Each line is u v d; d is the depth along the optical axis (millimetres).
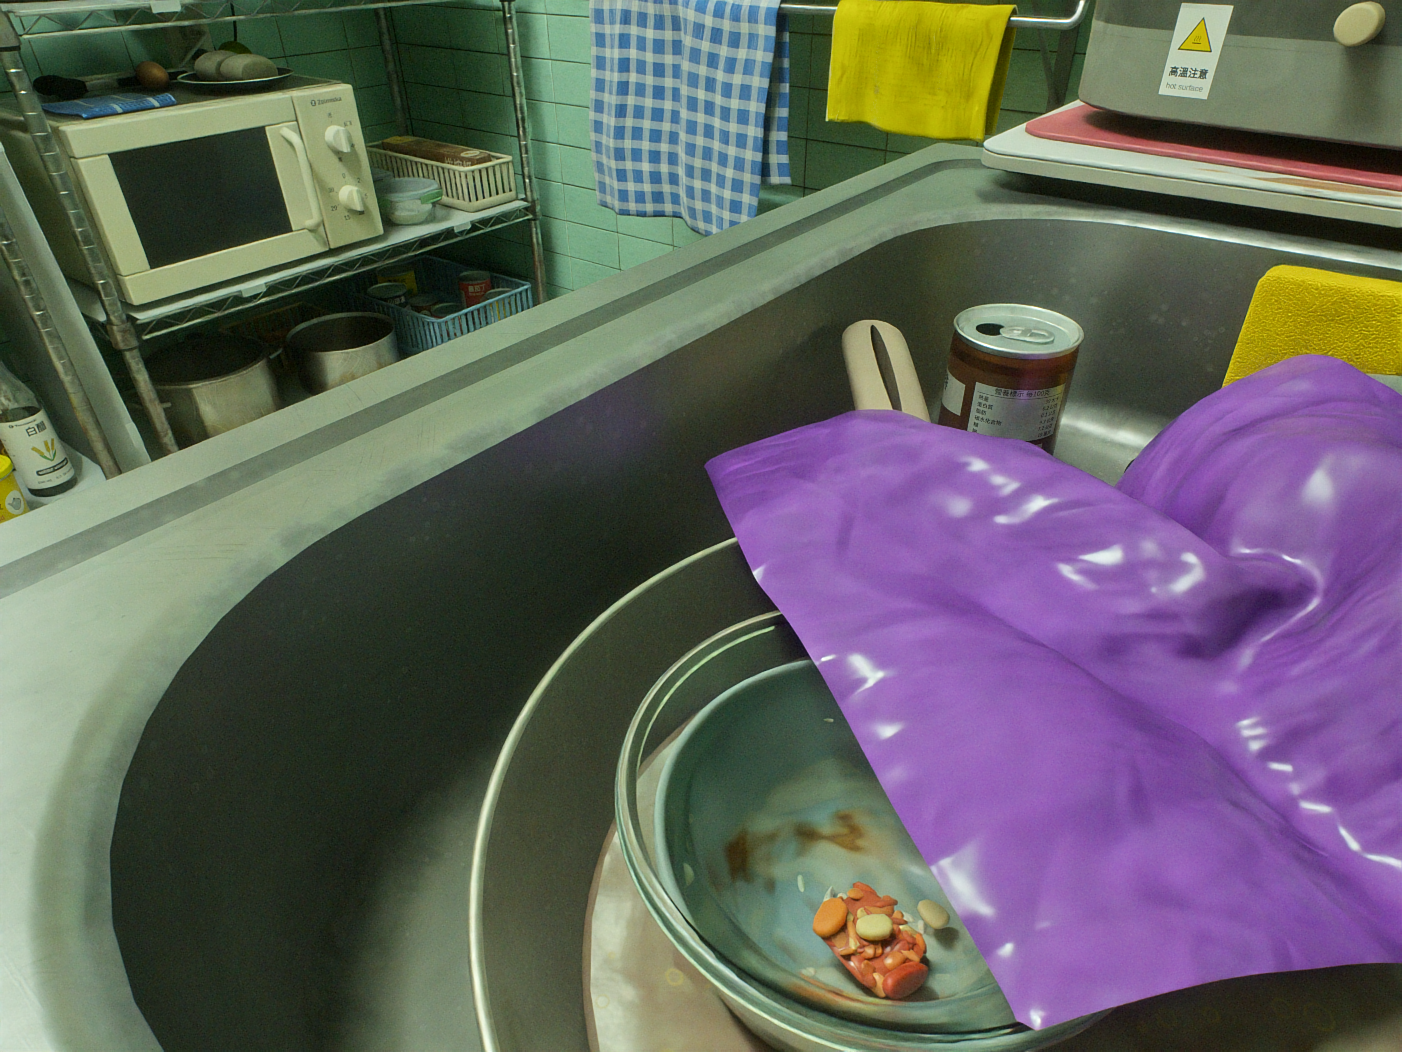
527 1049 195
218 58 1448
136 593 224
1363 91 439
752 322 398
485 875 212
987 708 237
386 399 305
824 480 328
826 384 470
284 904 248
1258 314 438
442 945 284
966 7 1039
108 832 172
